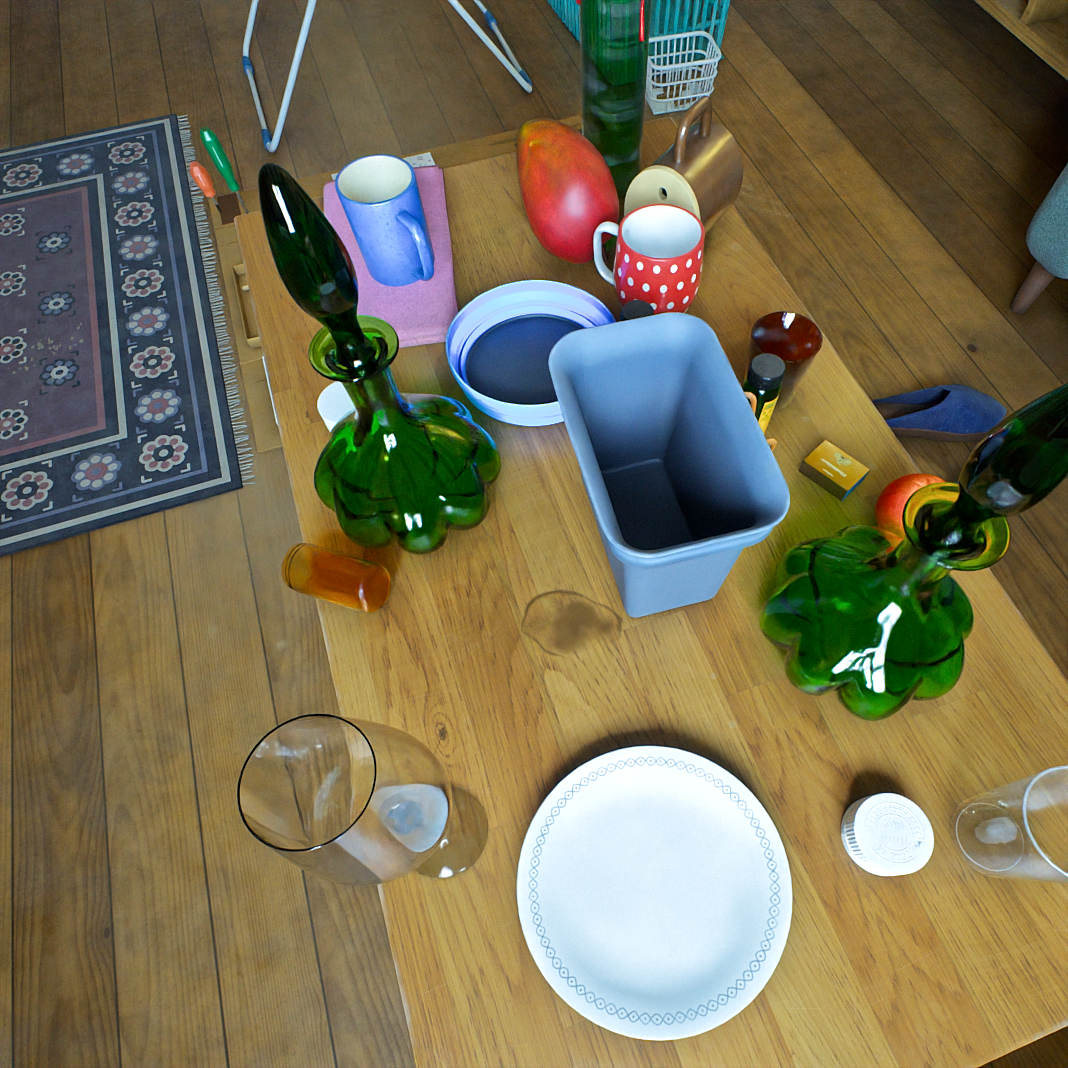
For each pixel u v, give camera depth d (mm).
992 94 1561
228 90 1600
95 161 1479
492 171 738
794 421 588
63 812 899
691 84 1582
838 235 1363
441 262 651
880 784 456
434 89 1593
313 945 828
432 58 1648
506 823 448
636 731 474
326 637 507
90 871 867
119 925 840
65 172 1463
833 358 618
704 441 463
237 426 1168
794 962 412
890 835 420
